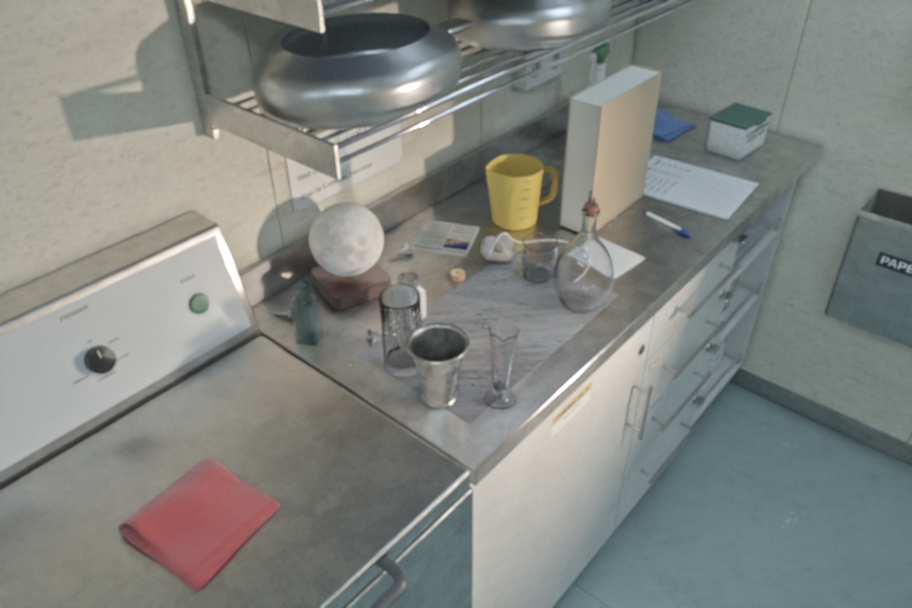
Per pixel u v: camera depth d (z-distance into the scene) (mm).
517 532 1390
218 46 1170
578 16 1360
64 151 1049
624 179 1643
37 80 986
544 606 1720
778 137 2026
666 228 1643
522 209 1606
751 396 2499
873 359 2174
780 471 2237
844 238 2065
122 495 1009
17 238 1046
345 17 1260
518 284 1472
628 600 1900
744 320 2374
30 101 989
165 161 1177
